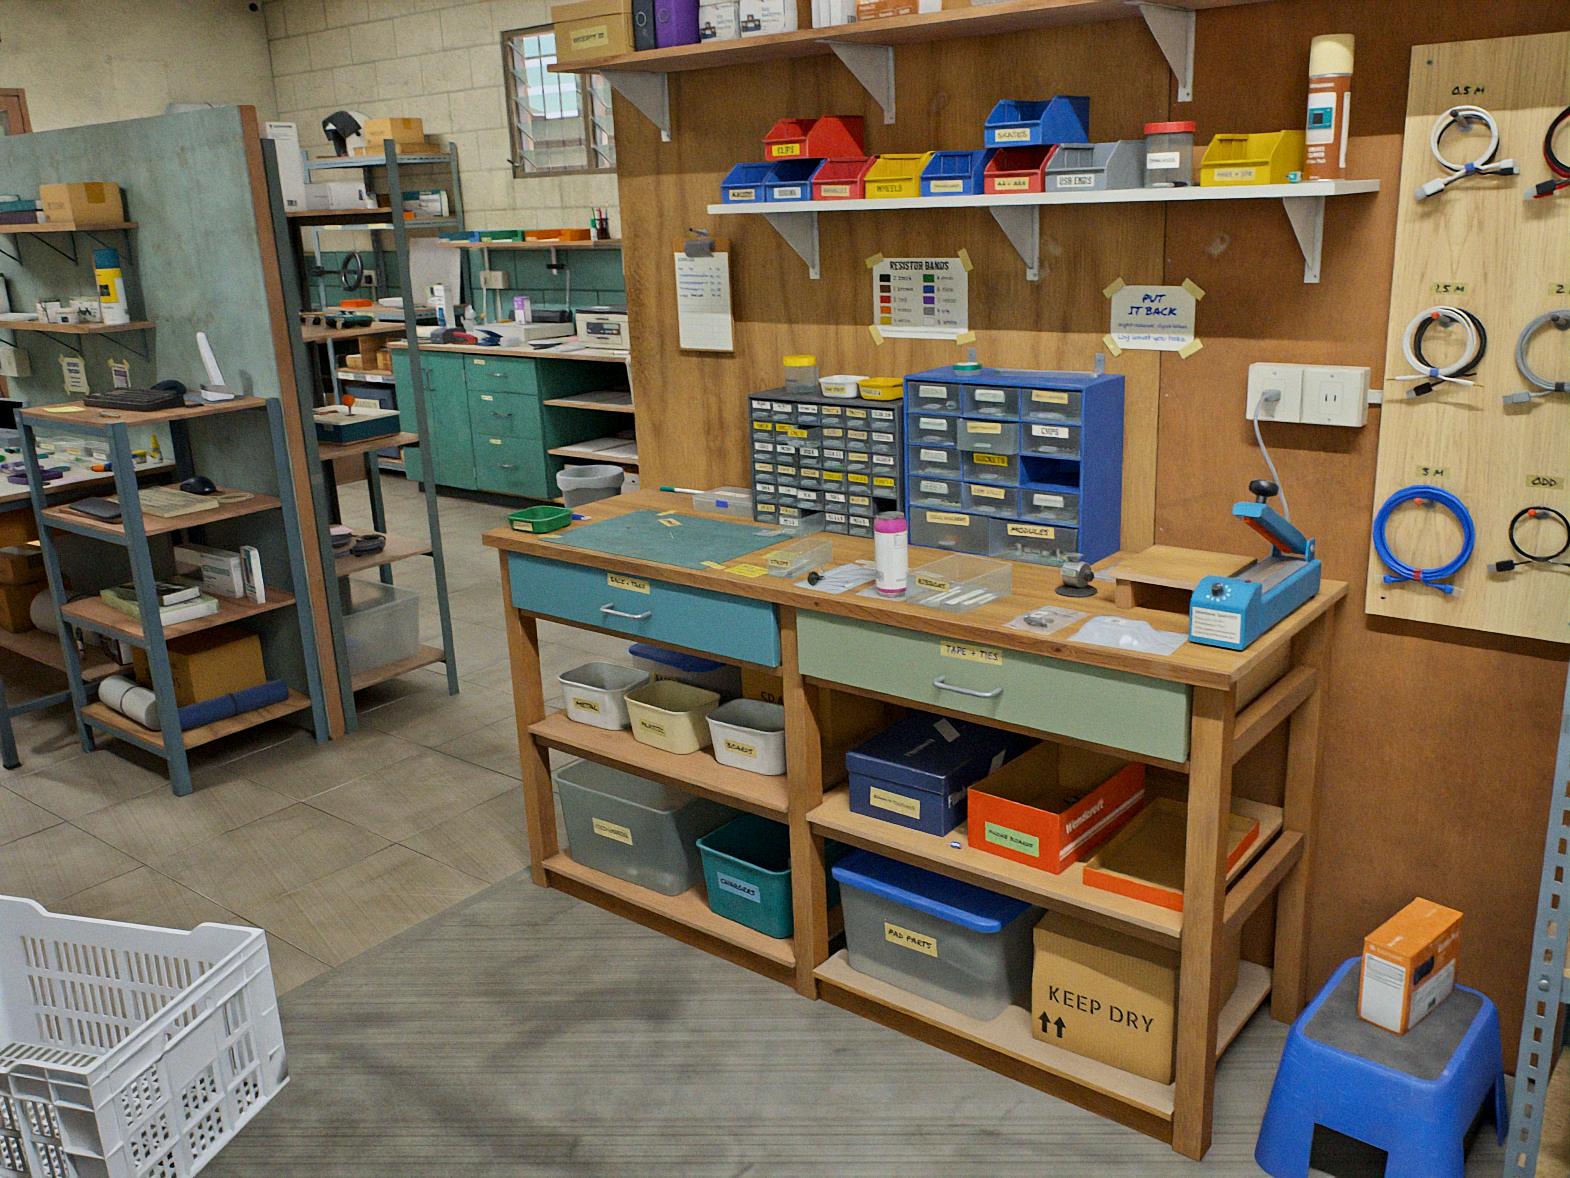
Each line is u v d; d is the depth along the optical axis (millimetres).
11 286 4383
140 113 7372
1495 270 1907
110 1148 1943
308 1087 2313
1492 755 2098
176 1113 2070
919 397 2463
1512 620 2007
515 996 2552
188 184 3567
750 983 2561
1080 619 2041
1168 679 1853
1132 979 2101
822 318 2696
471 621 4854
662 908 2706
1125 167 2112
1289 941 2326
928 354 2562
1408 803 2199
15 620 4319
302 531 3650
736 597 2344
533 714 2840
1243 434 2220
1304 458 2167
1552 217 1849
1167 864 2147
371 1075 2338
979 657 2053
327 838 3227
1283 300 2127
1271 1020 2382
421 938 2768
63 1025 2429
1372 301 2045
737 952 2614
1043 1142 2105
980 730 2421
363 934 2793
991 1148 2097
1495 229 1895
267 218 3443
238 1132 2207
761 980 2569
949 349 2530
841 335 2677
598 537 2650
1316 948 2363
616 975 2606
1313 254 2076
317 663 3758
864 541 2543
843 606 2185
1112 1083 2126
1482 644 2067
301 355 3573
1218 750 1861
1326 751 2264
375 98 7396
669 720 2628
